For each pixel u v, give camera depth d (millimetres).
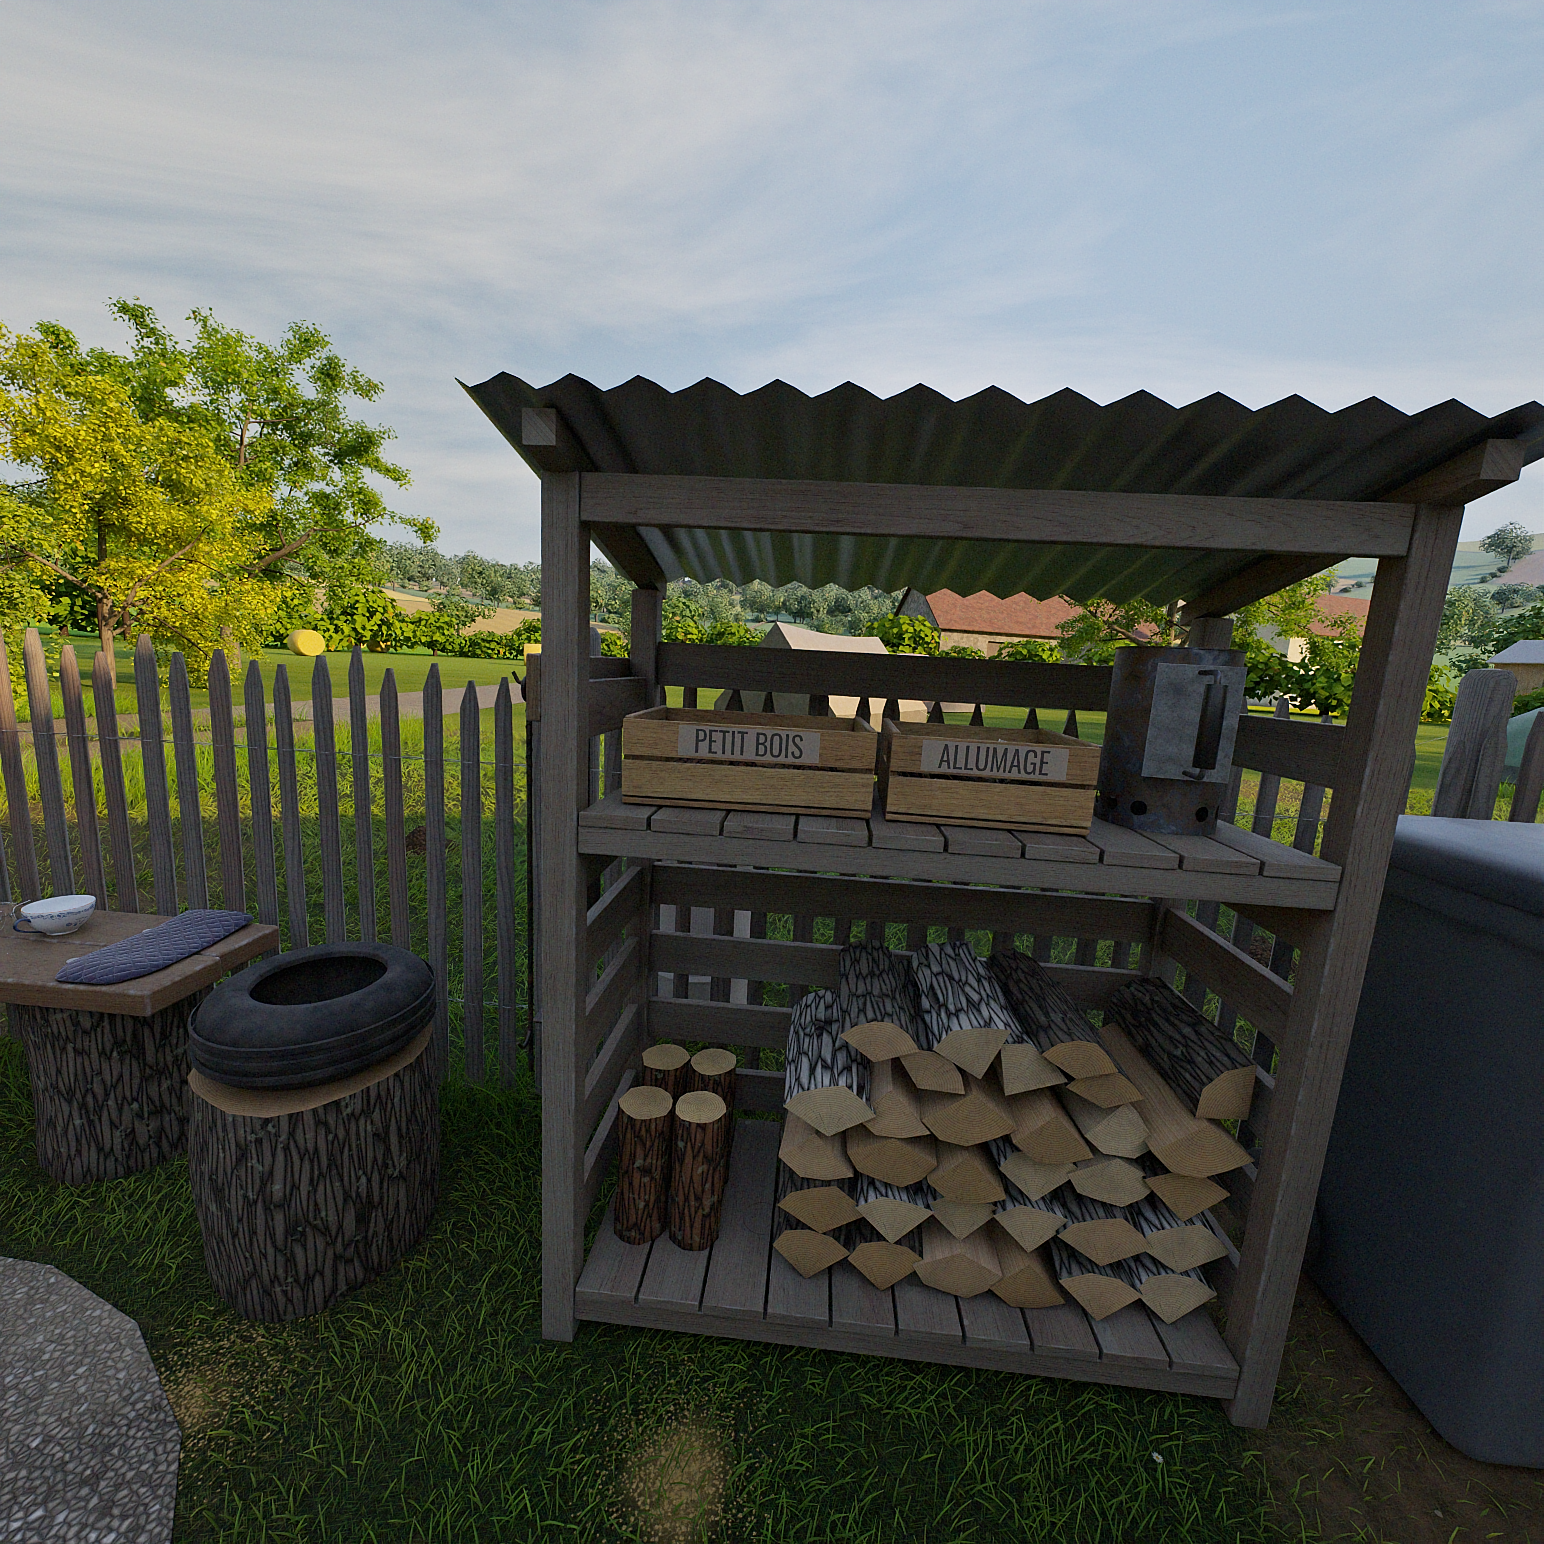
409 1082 1147
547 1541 802
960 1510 864
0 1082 1563
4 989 1201
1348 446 740
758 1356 1042
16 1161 1337
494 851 3560
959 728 1169
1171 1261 1012
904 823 946
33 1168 1322
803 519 825
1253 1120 996
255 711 1494
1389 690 802
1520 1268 867
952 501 809
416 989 1173
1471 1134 926
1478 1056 918
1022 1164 1016
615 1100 1312
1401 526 777
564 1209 1006
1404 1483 922
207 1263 1102
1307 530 785
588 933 1038
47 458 10512
